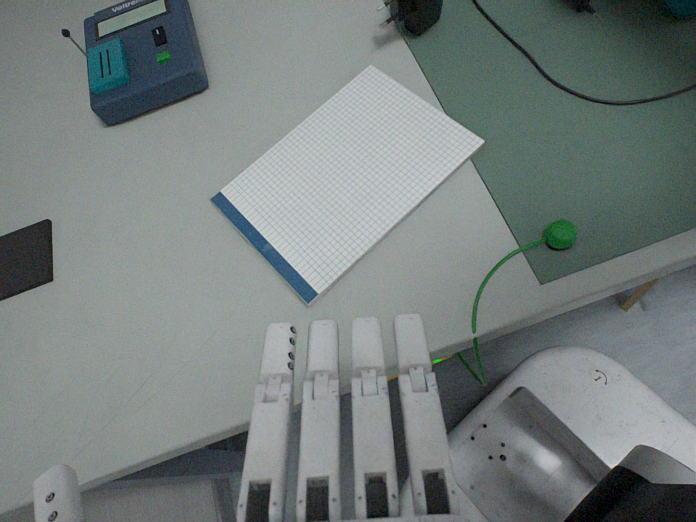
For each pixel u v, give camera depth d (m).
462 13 0.473
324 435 0.169
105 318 0.399
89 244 0.435
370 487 0.155
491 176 0.390
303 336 0.363
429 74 0.447
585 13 0.446
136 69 0.473
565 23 0.445
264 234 0.398
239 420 0.344
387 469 0.158
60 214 0.456
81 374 0.381
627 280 0.339
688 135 0.375
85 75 0.536
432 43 0.463
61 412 0.370
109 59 0.472
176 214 0.432
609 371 0.793
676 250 0.341
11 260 0.435
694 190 0.356
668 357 1.130
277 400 0.185
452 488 0.152
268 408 0.178
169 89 0.471
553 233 0.344
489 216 0.378
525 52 0.435
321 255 0.380
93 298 0.409
